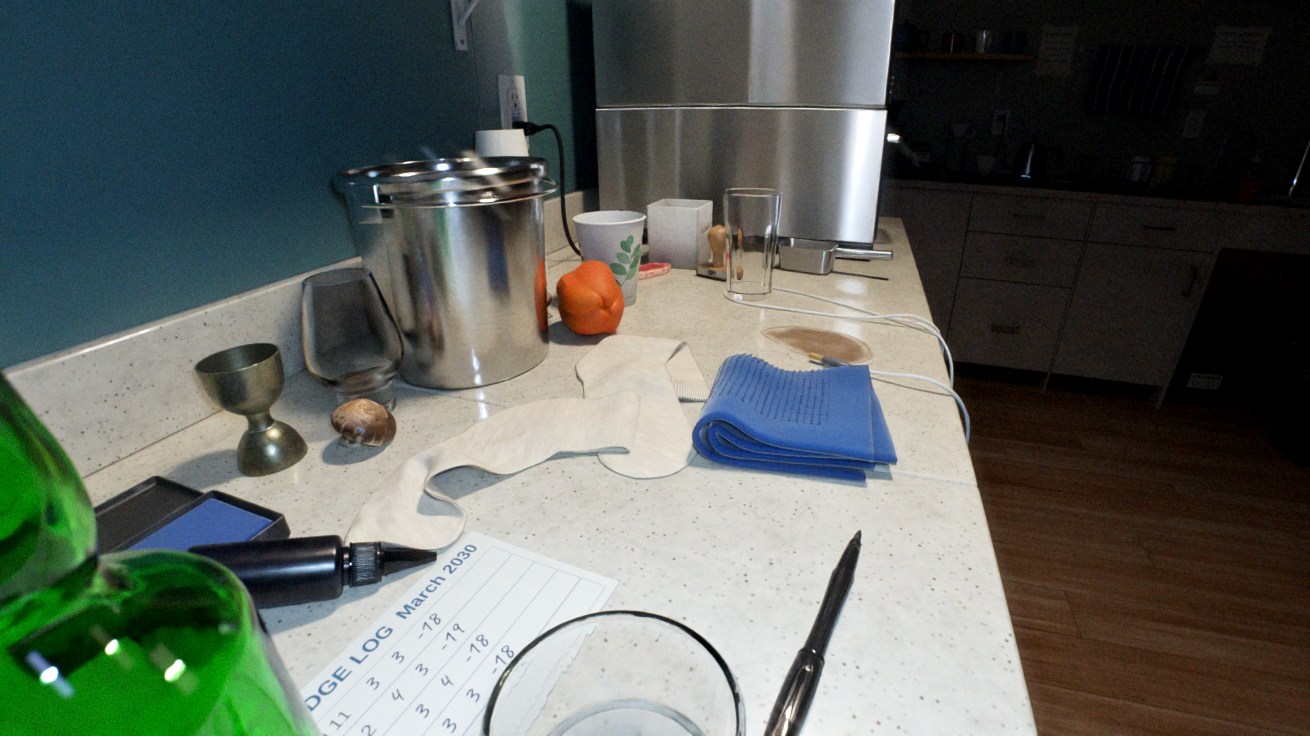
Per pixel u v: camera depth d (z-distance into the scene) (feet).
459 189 1.358
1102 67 7.122
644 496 1.162
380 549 0.914
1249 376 7.000
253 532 0.970
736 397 1.314
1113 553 4.654
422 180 1.315
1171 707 3.325
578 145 3.415
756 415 1.293
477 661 0.788
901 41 7.570
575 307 1.863
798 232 3.006
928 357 1.803
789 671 0.741
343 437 1.303
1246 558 4.500
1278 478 5.546
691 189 3.100
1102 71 7.144
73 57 1.101
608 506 1.132
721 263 2.620
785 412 1.348
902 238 3.548
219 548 0.793
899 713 0.710
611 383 1.573
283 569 0.811
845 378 1.485
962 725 0.689
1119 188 6.521
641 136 3.067
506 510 1.117
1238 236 6.002
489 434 1.372
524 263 1.589
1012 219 6.784
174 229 1.359
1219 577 4.321
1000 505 5.340
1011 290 7.123
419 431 1.397
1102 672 3.600
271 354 1.245
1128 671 3.591
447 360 1.560
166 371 1.332
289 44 1.579
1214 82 6.899
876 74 2.572
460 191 1.375
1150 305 6.610
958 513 1.089
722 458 1.255
